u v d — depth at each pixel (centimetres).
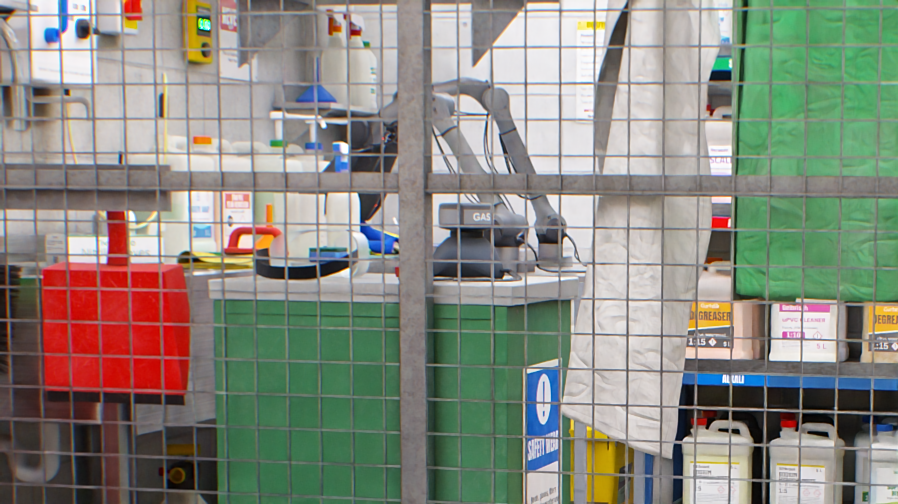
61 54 309.7
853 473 616.4
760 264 298.5
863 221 299.6
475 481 309.6
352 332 306.0
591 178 295.6
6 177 314.7
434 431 309.9
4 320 317.2
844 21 284.7
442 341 307.7
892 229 298.1
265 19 316.2
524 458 315.3
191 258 309.7
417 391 304.6
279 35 577.2
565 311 335.5
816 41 295.9
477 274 321.8
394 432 306.3
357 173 302.9
